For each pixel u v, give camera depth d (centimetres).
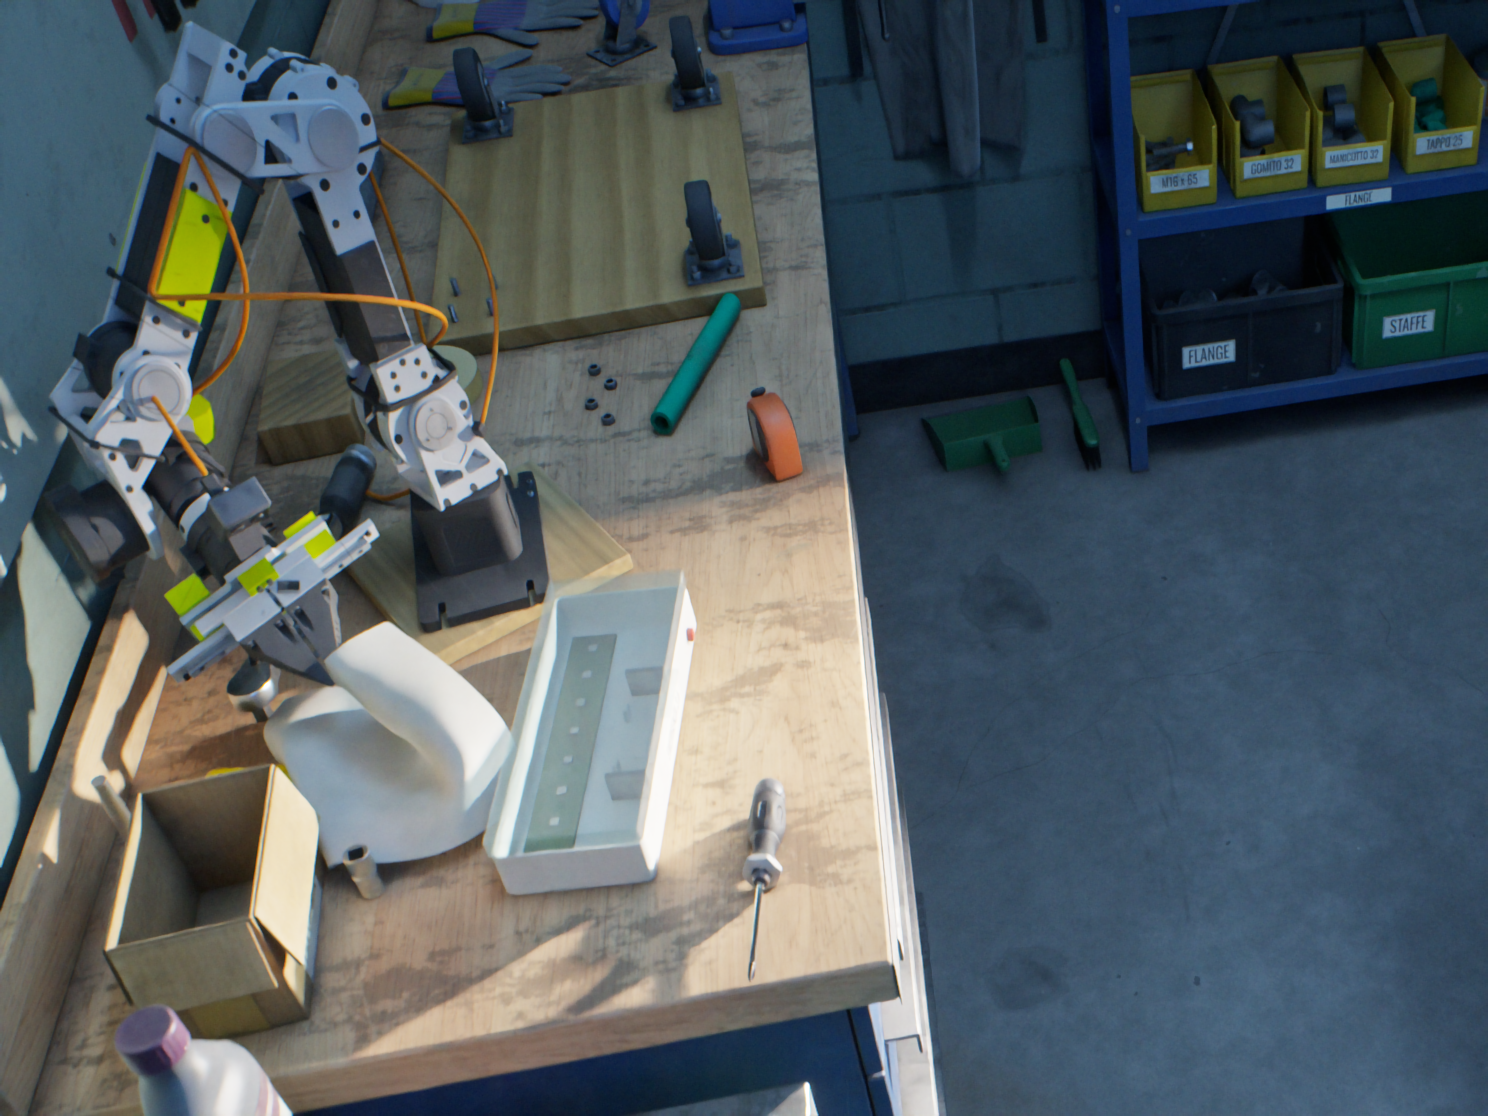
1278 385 331.4
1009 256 337.6
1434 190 309.3
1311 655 298.7
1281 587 311.3
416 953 133.3
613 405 183.1
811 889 136.1
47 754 139.9
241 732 151.0
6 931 126.3
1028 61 313.3
